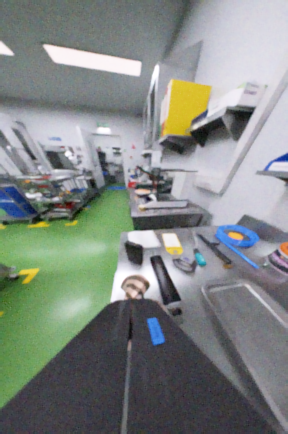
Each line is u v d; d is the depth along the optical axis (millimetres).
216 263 338
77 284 967
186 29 922
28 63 1516
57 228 1751
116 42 1213
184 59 805
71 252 1302
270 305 232
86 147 2679
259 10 450
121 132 3079
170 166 1562
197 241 427
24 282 968
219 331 200
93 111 2714
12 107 2483
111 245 1432
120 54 1347
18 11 985
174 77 857
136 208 858
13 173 3384
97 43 1230
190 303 239
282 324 210
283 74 376
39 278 1005
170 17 992
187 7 884
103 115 2789
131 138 3209
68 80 1813
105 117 2820
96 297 879
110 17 1005
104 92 2095
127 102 2417
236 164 583
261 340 190
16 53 1378
